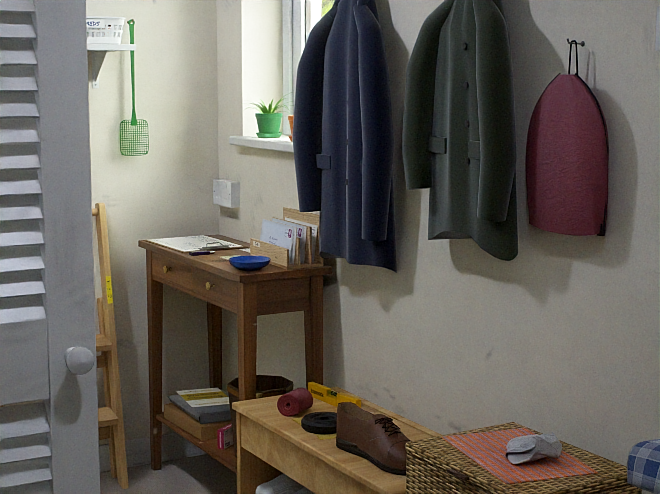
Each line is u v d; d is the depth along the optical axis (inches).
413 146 113.42
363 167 122.16
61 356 56.48
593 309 100.25
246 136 156.41
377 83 119.93
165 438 165.16
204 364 167.39
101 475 159.89
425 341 122.82
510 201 105.05
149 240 157.02
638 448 72.05
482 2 104.24
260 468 132.95
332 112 128.07
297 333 147.63
